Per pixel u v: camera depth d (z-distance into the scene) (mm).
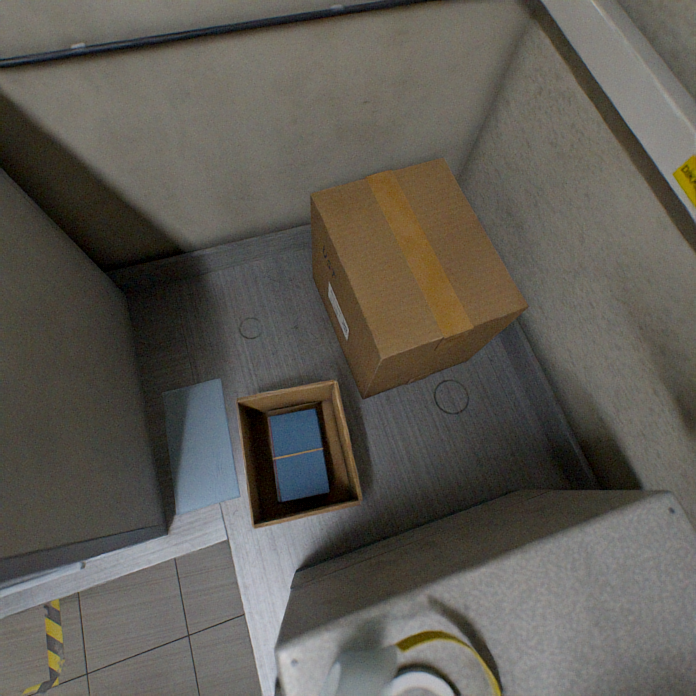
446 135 745
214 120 573
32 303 489
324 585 493
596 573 373
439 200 637
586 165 558
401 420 783
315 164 710
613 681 346
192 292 846
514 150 686
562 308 681
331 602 410
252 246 826
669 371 524
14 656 1319
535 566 372
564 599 364
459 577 366
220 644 1361
